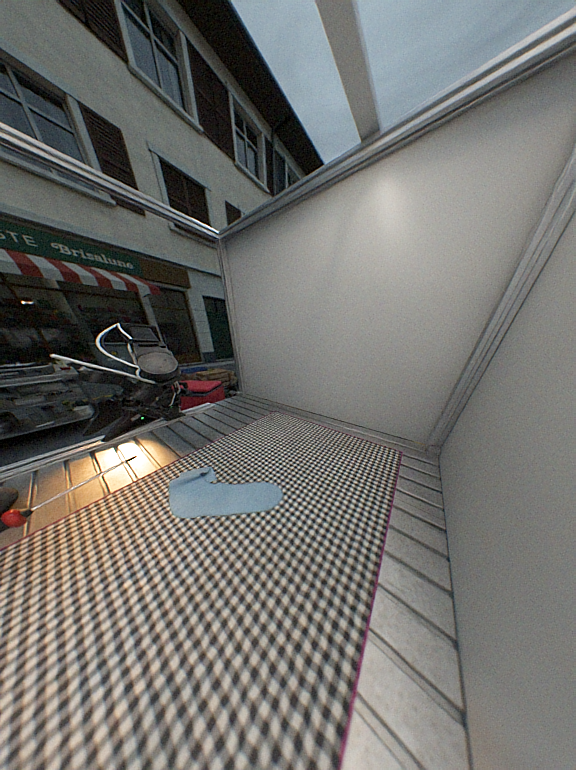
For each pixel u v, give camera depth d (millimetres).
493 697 136
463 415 403
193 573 245
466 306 372
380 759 137
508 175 289
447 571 245
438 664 176
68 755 139
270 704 157
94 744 142
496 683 137
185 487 381
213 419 702
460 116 294
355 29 224
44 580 239
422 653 182
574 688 98
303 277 555
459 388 409
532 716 110
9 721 151
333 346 585
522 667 125
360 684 166
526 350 252
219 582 236
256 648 186
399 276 418
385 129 328
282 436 578
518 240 306
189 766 135
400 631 196
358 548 272
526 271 301
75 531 299
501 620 151
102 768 134
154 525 308
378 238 414
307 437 571
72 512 342
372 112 307
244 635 194
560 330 201
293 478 407
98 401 321
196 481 396
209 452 501
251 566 252
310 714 153
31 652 184
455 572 234
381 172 371
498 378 304
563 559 123
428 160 330
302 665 176
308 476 412
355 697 160
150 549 273
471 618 183
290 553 267
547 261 281
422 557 261
